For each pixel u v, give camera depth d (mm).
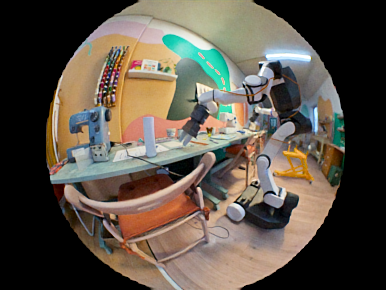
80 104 216
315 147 1044
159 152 400
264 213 410
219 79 1436
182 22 480
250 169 1490
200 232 480
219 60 1372
